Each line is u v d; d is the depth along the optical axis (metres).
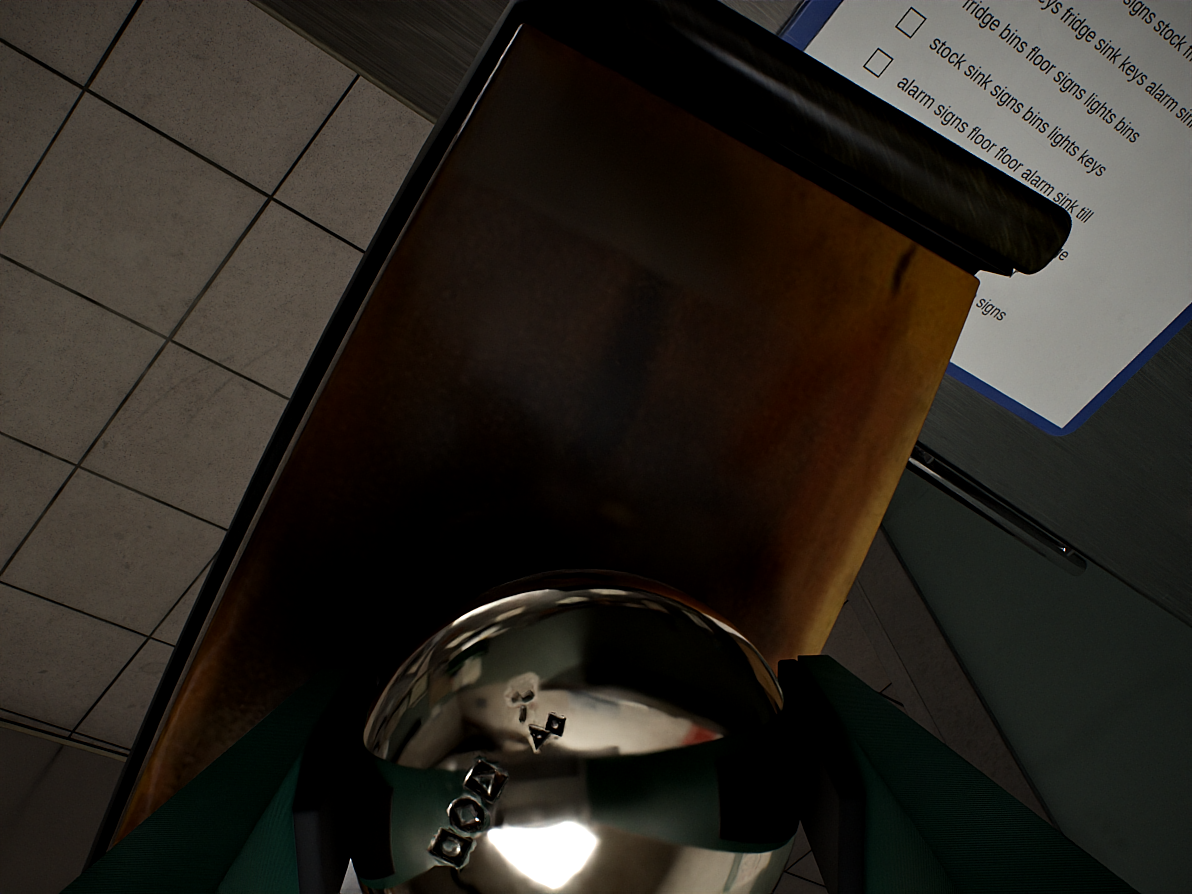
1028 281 0.525
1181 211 0.518
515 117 0.136
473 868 0.108
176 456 1.573
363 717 0.116
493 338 0.137
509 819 0.107
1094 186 0.503
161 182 1.359
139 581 1.681
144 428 1.540
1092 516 0.625
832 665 0.133
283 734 0.116
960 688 1.131
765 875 0.117
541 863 0.108
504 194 0.136
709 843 0.112
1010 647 1.119
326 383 0.138
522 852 0.108
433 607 0.140
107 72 1.280
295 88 1.325
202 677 0.140
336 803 0.115
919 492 1.263
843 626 1.992
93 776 1.801
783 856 0.119
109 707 1.809
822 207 0.145
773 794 0.115
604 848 0.109
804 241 0.145
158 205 1.374
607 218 0.138
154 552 1.657
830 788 0.110
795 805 0.119
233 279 1.443
